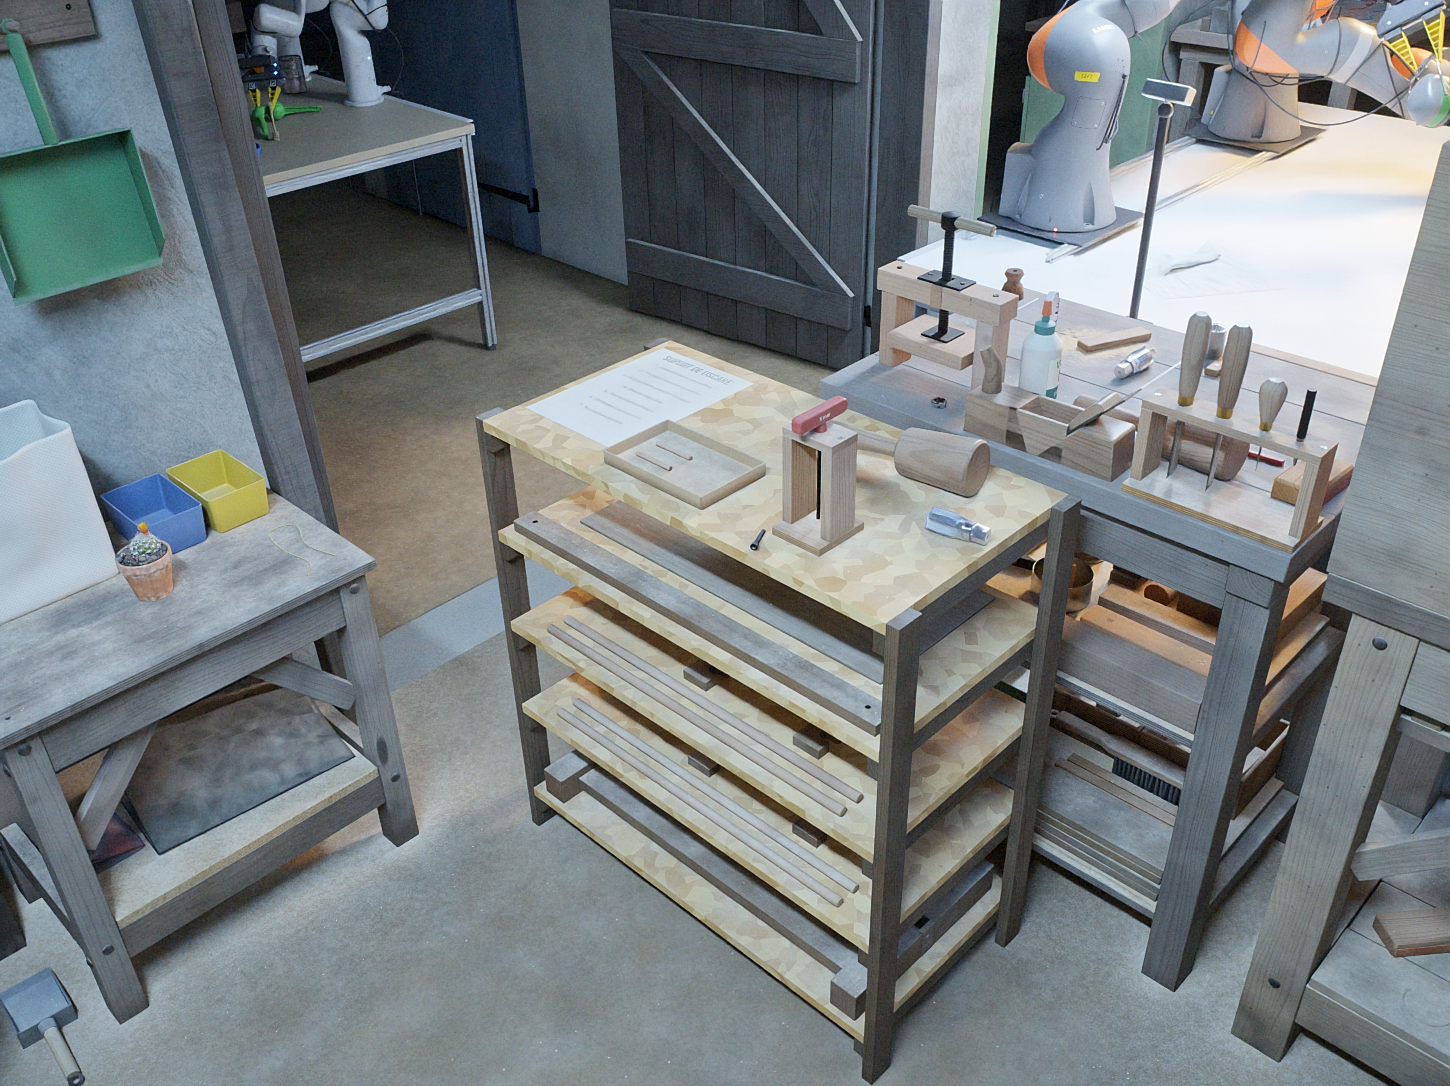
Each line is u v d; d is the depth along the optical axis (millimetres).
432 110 4076
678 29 3854
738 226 4072
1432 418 1422
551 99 4633
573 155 4673
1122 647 1957
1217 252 2898
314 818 2240
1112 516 1777
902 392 2030
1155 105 4396
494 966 2177
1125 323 2234
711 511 1742
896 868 1746
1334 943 1929
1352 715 1651
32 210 1912
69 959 2212
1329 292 2691
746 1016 2081
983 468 1757
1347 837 1731
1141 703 1919
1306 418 1577
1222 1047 2011
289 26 3924
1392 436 1461
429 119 3973
